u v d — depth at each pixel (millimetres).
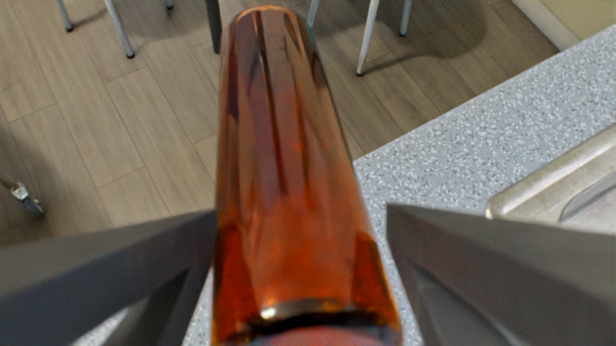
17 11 1603
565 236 60
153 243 77
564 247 55
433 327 82
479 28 1698
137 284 72
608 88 477
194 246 97
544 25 1688
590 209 608
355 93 1550
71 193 1349
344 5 1705
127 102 1483
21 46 1546
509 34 1695
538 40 1692
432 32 1678
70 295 55
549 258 51
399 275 102
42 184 1355
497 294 57
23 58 1527
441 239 75
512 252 54
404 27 1617
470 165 431
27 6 1615
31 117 1441
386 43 1644
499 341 78
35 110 1452
